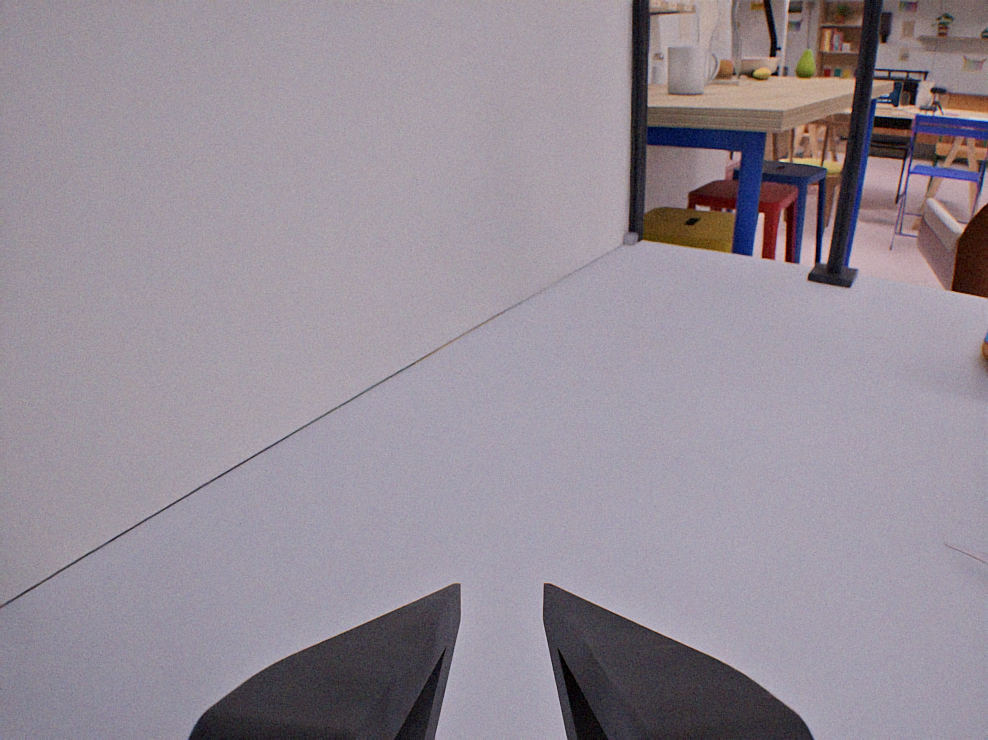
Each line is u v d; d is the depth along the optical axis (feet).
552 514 1.399
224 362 1.539
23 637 1.127
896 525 1.265
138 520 1.443
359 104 1.662
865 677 0.954
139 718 0.971
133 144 1.214
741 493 1.411
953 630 1.008
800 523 1.304
